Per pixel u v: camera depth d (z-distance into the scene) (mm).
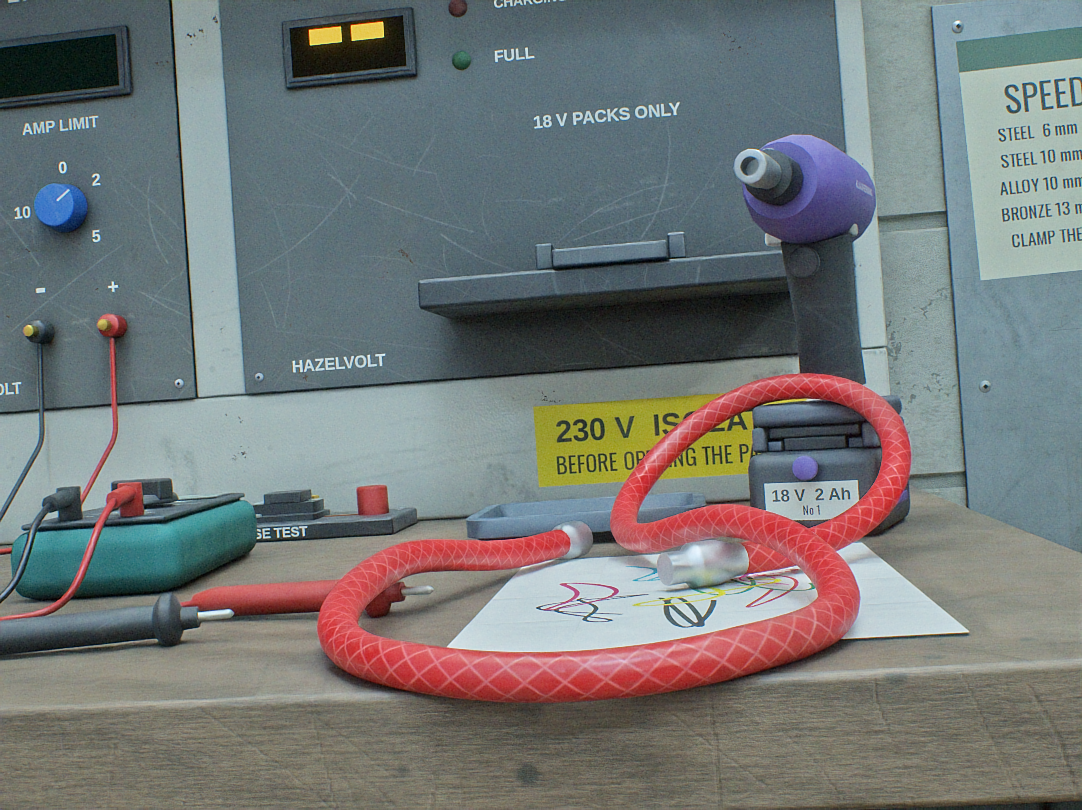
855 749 350
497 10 933
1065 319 1028
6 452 984
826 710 351
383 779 366
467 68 936
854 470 653
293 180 952
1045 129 1029
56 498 615
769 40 910
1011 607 427
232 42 958
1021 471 1033
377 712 367
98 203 971
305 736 369
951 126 1038
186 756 373
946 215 1048
